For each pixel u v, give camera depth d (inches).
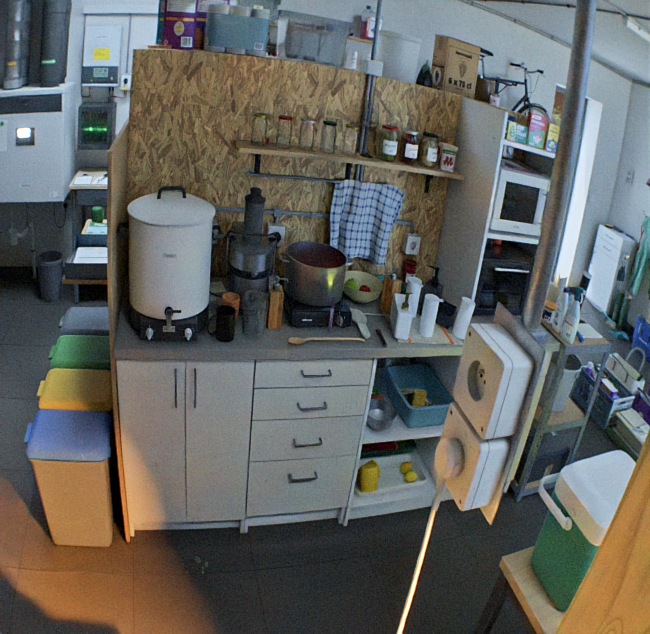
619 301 216.55
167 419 81.92
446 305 96.87
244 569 89.20
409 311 88.86
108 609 75.26
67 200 163.60
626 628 31.45
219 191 94.16
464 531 104.16
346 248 102.24
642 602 30.30
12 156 134.97
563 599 43.78
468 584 91.91
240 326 85.25
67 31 138.25
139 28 152.10
